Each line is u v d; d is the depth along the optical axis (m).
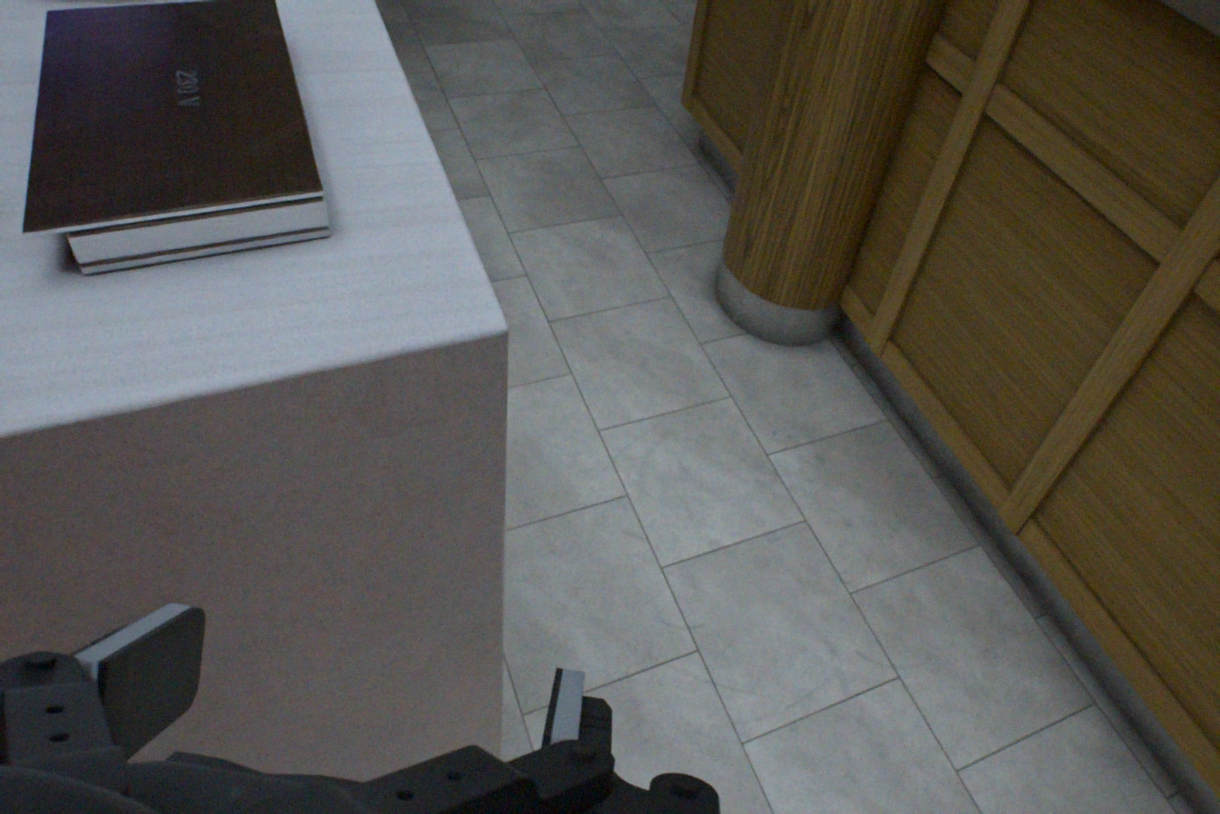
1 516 0.355
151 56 0.470
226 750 0.550
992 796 1.228
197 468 0.380
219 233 0.401
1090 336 1.224
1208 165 1.022
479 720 0.670
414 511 0.463
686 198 2.146
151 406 0.348
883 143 1.501
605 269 1.922
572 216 2.040
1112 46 1.108
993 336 1.399
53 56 0.459
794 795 1.198
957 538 1.533
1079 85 1.163
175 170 0.404
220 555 0.424
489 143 2.209
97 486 0.364
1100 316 1.202
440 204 0.456
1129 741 1.310
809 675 1.322
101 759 0.106
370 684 0.566
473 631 0.574
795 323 1.779
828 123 1.472
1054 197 1.236
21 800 0.065
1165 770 1.282
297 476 0.409
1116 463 1.222
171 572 0.418
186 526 0.401
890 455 1.648
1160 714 1.220
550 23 2.712
